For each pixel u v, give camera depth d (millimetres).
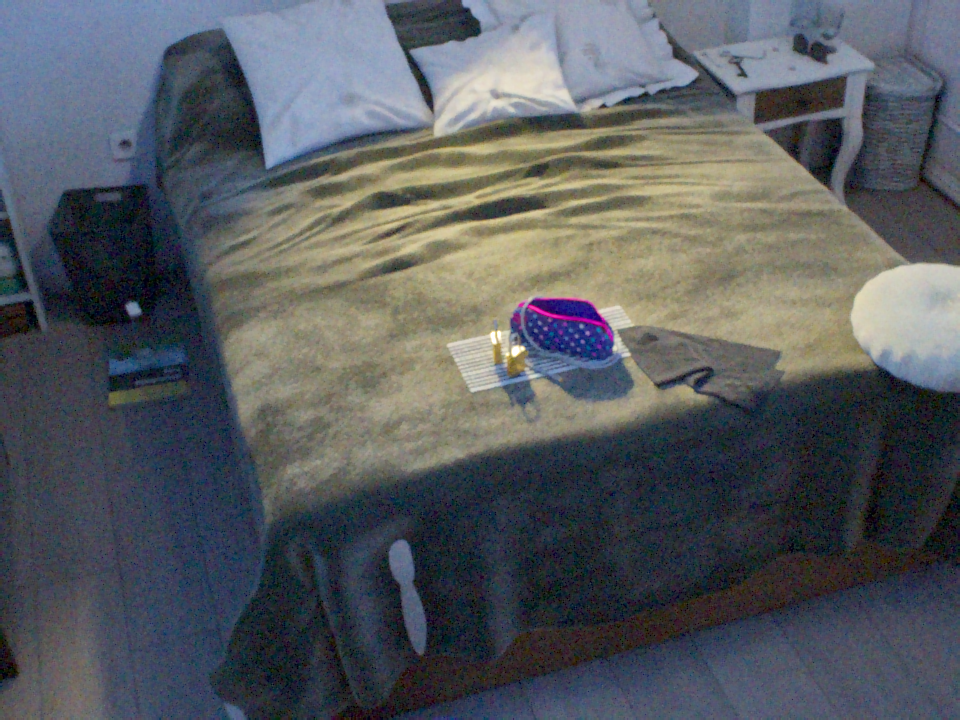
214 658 2922
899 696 2756
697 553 2691
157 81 3879
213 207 3317
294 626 2454
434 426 2583
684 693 2787
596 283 2963
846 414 2662
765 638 2898
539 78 3566
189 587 3099
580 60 3686
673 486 2609
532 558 2618
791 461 2694
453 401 2642
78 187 3982
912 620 2920
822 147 4546
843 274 2948
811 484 2744
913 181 4413
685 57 3867
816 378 2645
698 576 2721
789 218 3152
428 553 2528
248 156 3523
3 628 2841
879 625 2913
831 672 2815
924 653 2845
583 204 3214
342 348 2806
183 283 4163
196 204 3338
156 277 4198
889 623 2916
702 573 2722
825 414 2651
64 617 3040
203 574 3131
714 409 2592
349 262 3085
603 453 2531
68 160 3927
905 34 4397
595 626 2804
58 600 3084
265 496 2470
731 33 4325
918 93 4184
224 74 3658
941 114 4302
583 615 2690
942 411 2710
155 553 3195
